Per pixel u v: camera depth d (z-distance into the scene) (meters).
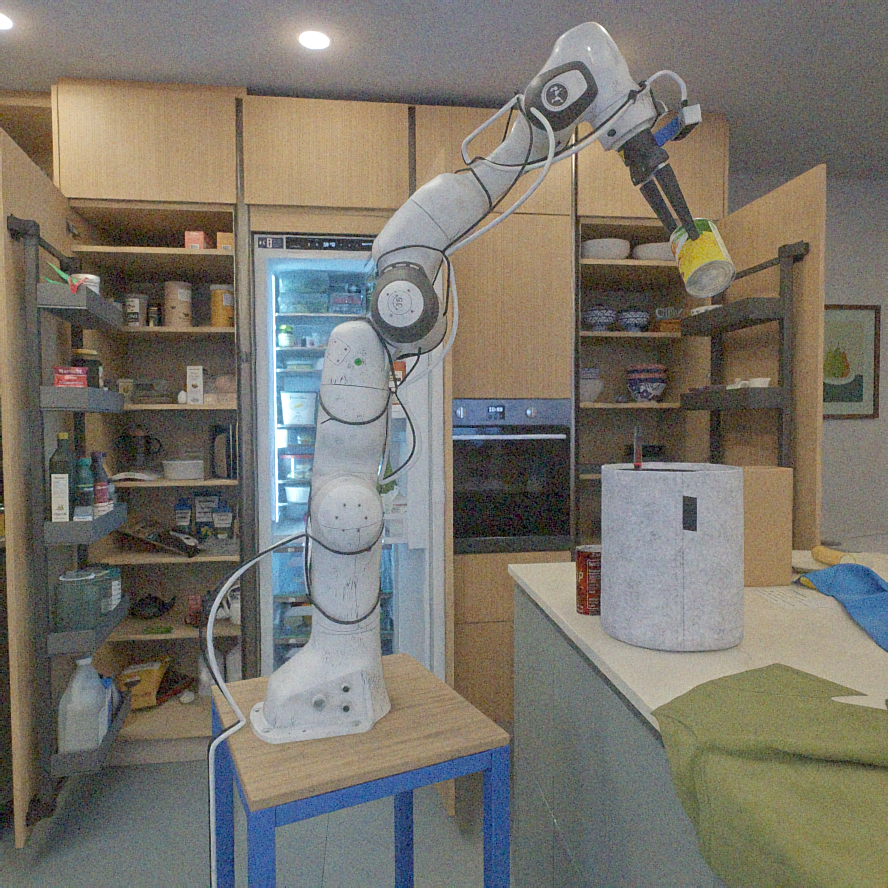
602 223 2.577
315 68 2.275
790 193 2.179
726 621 1.003
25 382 1.894
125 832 2.051
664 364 3.109
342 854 1.940
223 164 2.371
